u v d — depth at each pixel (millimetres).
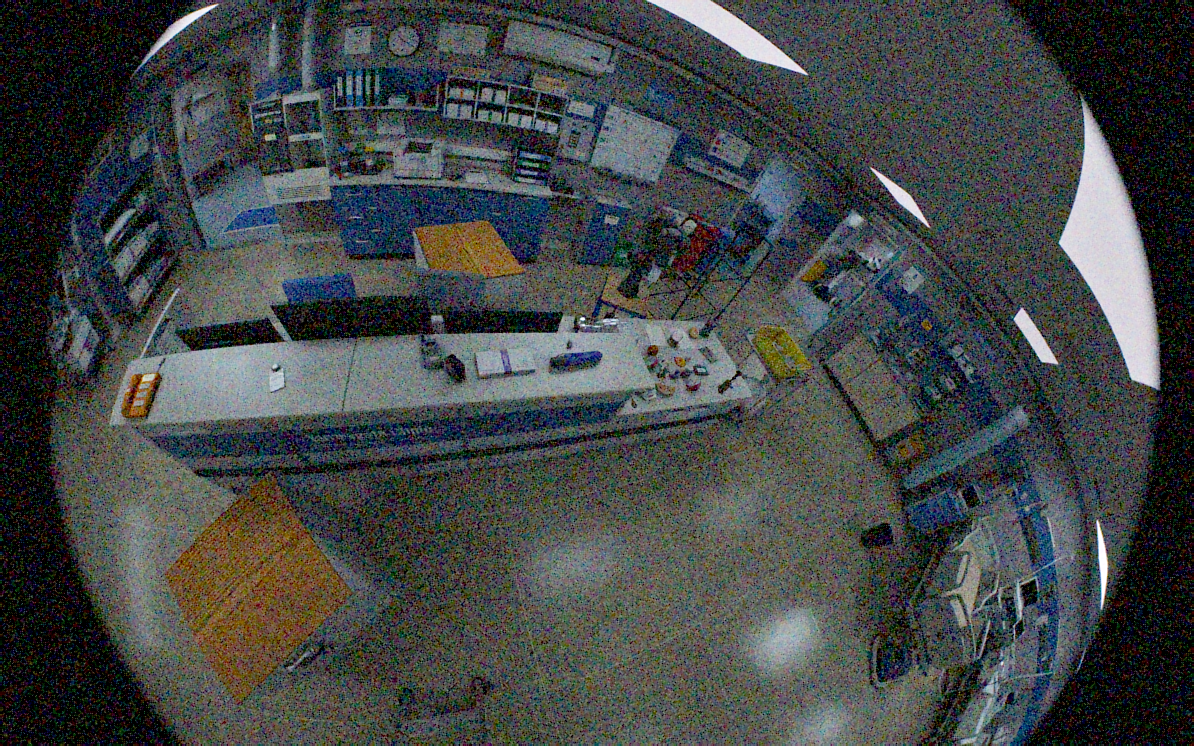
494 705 1121
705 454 2568
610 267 3891
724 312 4207
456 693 1101
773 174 5152
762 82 1844
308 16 759
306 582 694
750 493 2470
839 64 738
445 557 1518
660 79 2309
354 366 910
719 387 2017
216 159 2224
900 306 3491
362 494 1536
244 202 2486
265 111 1139
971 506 2291
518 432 1475
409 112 1971
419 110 1995
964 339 2665
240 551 624
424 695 1037
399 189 2164
